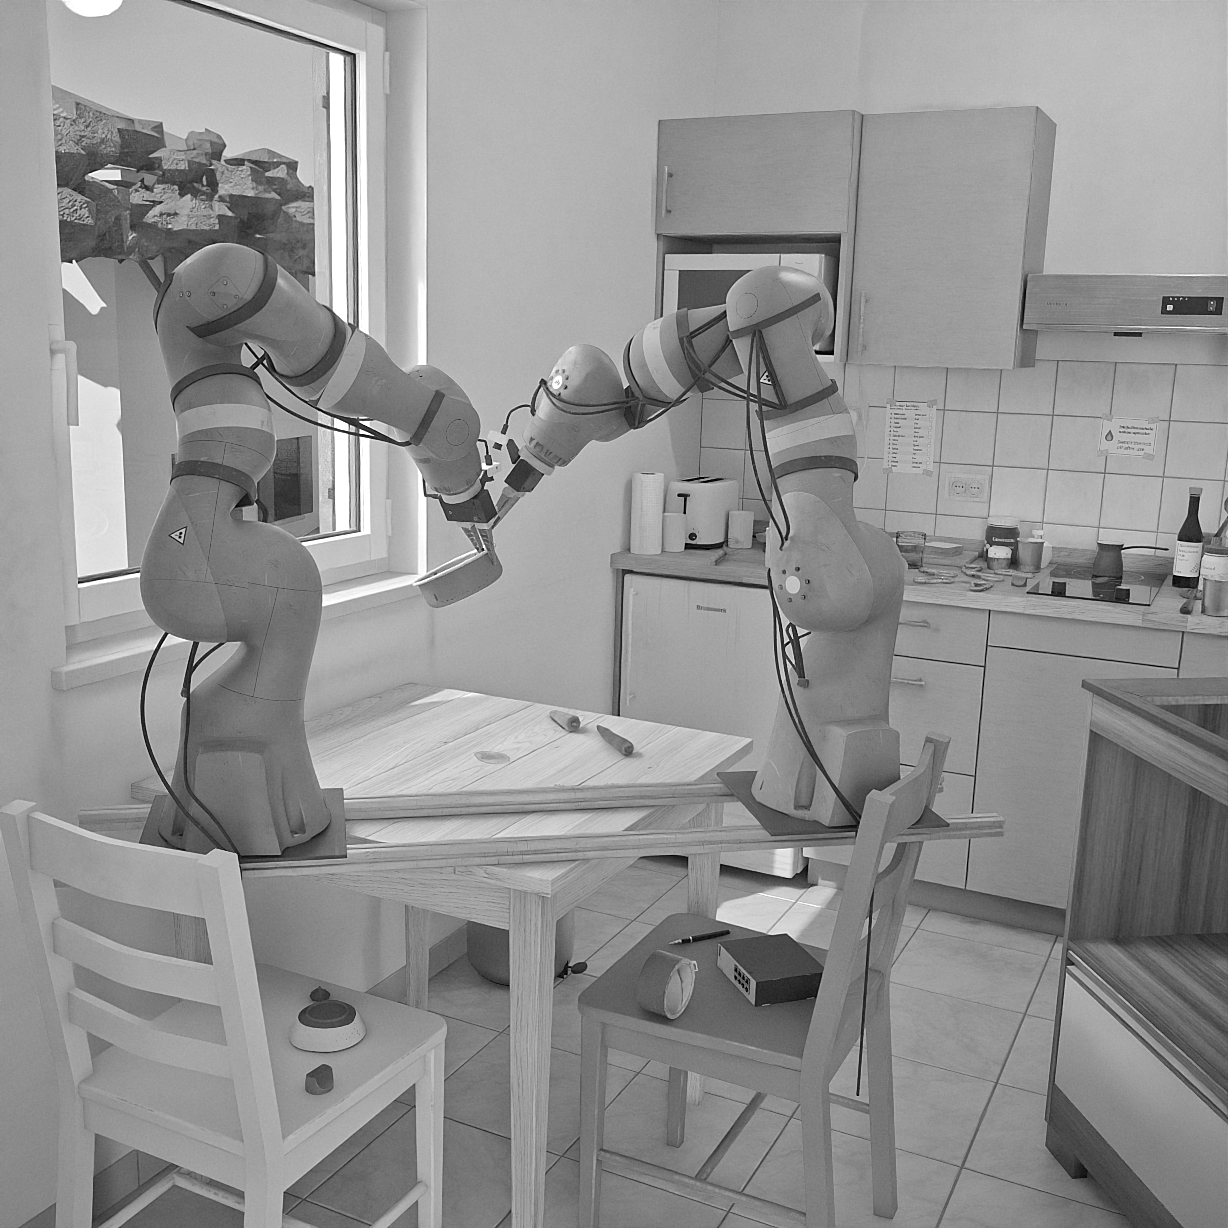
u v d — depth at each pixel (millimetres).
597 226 3493
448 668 3097
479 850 1914
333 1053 1960
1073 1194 2427
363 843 2017
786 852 3708
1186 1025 2171
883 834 1872
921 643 3464
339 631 2714
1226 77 3443
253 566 1812
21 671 2027
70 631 2228
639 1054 2114
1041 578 3580
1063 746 3345
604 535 3739
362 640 2787
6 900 2051
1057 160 3657
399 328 2895
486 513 2258
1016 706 3381
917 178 3524
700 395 4231
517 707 2746
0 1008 2065
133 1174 2355
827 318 2069
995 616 3367
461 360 2997
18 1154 2130
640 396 2186
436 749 2452
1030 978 3258
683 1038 2056
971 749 3452
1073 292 3416
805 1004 2147
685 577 3777
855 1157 2519
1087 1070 2412
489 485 3164
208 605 1798
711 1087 2742
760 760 3697
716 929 2409
